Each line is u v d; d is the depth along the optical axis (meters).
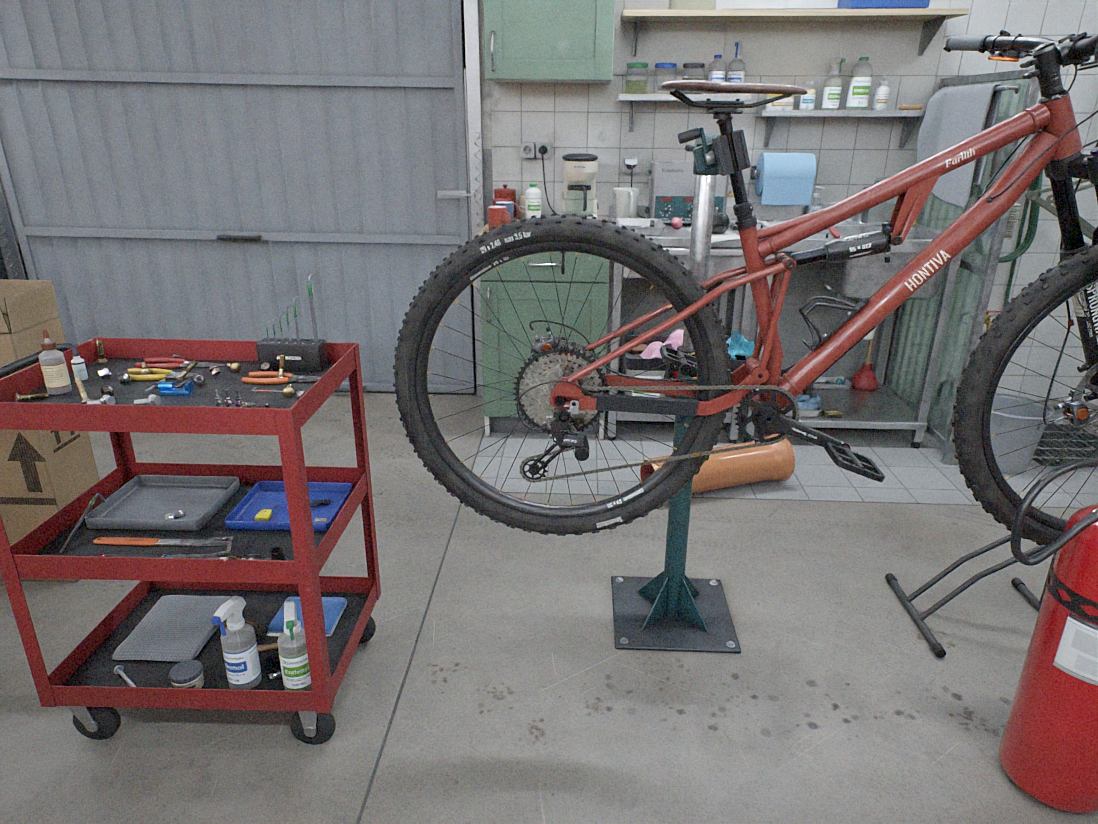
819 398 3.395
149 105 3.435
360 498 1.847
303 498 1.456
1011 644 2.088
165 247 3.675
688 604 2.129
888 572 2.406
